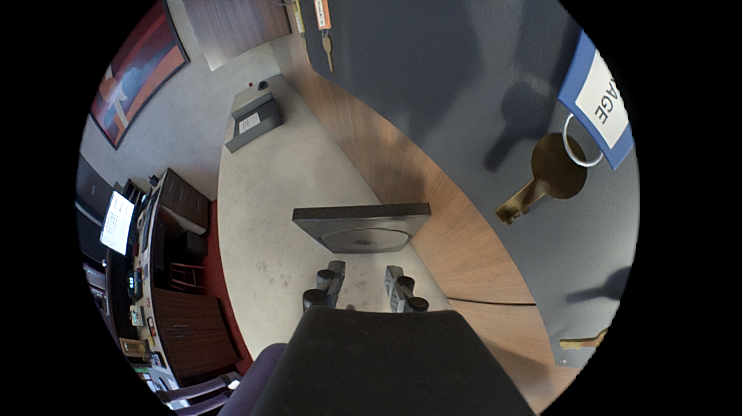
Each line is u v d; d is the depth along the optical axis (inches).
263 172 17.50
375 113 7.36
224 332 29.70
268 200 15.46
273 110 25.02
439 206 6.42
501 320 4.30
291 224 13.95
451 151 3.71
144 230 21.16
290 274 11.77
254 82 37.93
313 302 2.68
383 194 12.44
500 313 4.35
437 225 7.22
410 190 8.19
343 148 16.75
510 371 3.12
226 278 11.58
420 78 3.22
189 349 13.80
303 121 21.76
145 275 14.66
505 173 2.48
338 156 17.39
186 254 39.85
